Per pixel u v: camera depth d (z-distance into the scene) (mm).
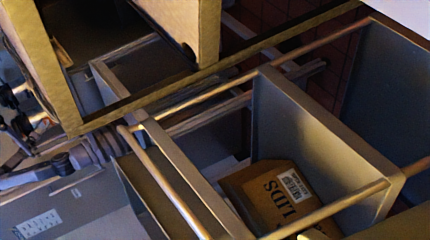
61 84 1128
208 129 2988
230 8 2513
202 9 1111
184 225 1197
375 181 1108
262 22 2304
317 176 1450
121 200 3229
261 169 1600
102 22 2692
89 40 2626
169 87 1310
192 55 1399
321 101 2208
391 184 1097
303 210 1510
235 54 1310
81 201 3054
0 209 2795
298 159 1504
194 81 1335
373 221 1251
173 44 1423
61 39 2690
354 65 1588
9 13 904
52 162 2314
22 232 3062
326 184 1425
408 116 1512
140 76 2711
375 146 1748
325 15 1334
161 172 1202
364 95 1651
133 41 2374
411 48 1357
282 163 1555
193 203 1233
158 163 1331
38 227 3089
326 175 1396
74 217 3166
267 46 1344
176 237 1180
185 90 2761
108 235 3239
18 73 3287
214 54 1275
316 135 1327
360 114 1727
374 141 1737
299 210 1511
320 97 2198
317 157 1387
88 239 3257
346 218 1425
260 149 1735
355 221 1386
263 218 1511
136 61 2612
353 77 1641
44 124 2811
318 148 1355
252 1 2285
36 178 2351
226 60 1314
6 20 1137
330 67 2012
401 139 1600
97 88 2654
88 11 2783
